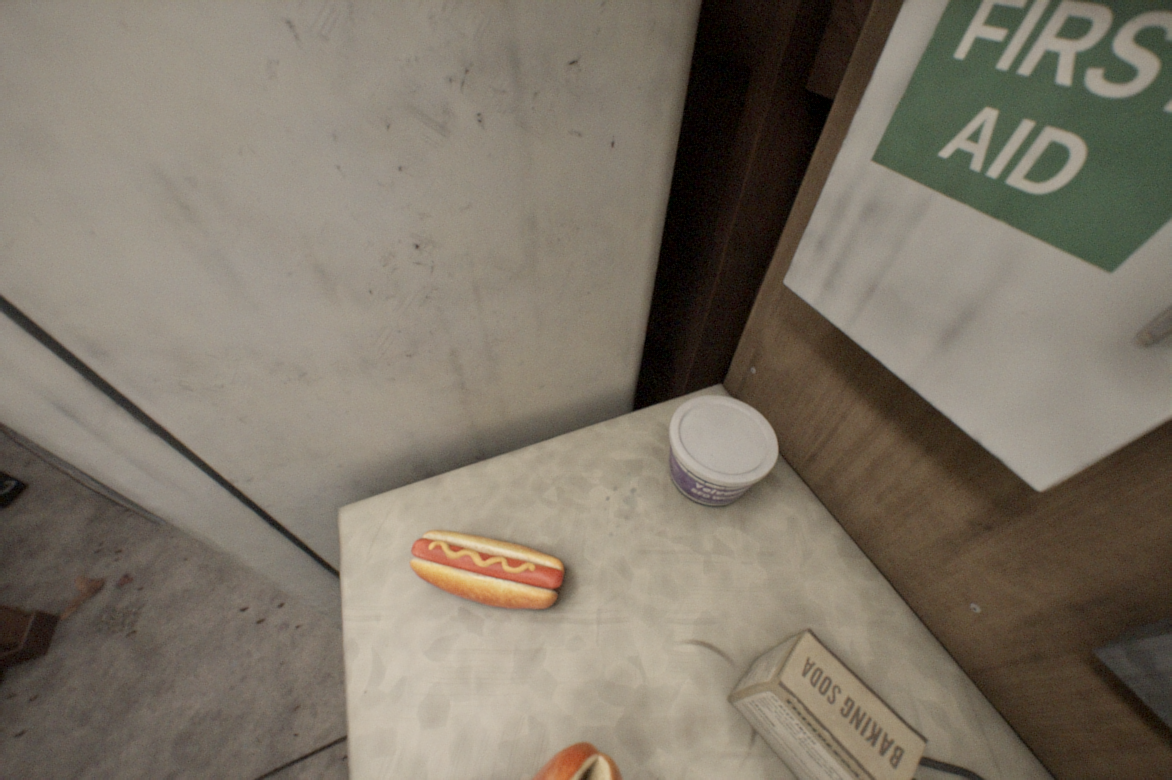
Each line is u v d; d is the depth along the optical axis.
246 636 1.156
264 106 0.254
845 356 0.431
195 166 0.260
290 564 0.583
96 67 0.218
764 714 0.332
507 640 0.404
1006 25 0.202
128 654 1.116
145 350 0.321
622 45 0.309
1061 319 0.213
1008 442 0.249
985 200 0.227
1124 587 0.282
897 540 0.435
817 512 0.510
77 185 0.245
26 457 1.478
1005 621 0.358
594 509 0.498
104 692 1.061
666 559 0.463
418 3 0.250
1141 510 0.264
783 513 0.507
